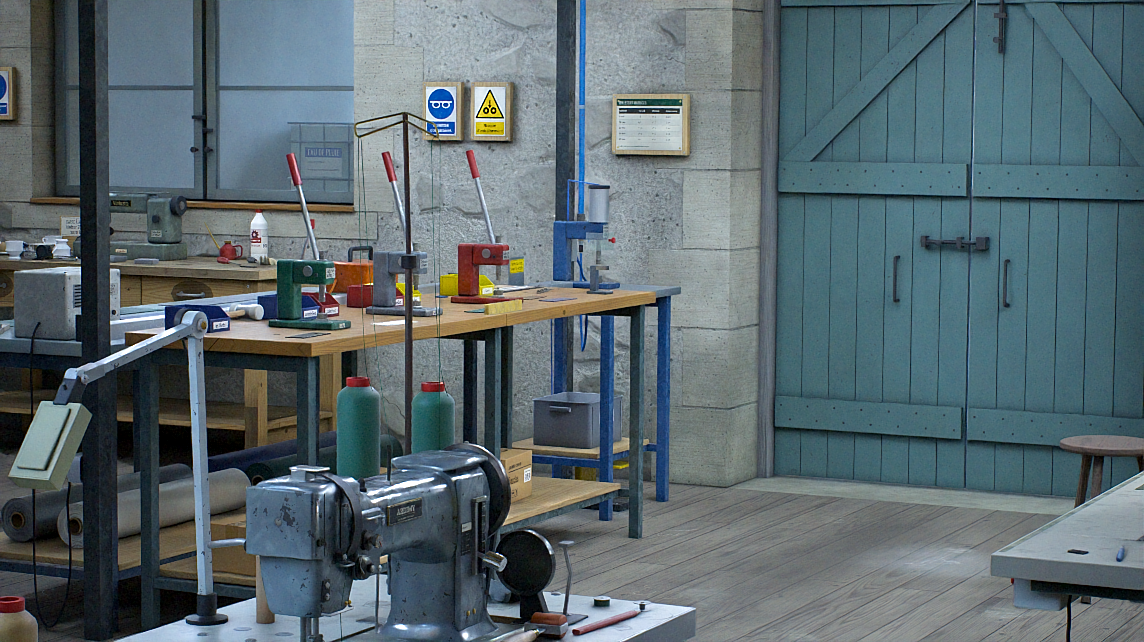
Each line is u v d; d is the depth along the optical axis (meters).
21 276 7.137
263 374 10.127
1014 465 9.819
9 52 11.454
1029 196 9.685
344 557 2.983
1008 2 9.667
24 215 11.482
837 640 7.066
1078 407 9.684
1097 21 9.539
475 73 10.346
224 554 6.996
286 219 10.823
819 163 10.074
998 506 9.535
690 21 9.880
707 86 9.867
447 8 10.384
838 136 10.056
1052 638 7.116
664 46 9.943
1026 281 9.742
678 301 9.994
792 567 8.200
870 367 10.066
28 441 3.040
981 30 9.751
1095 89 9.540
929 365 9.950
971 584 7.933
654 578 7.994
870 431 10.058
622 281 10.105
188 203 11.036
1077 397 9.683
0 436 11.367
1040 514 9.352
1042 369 9.739
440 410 3.552
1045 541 4.412
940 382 9.934
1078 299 9.653
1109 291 9.595
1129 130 9.491
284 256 10.848
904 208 9.950
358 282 8.305
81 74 6.862
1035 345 9.745
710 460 9.981
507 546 3.384
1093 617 7.422
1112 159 9.551
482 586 3.314
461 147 10.403
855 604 7.592
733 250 9.924
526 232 10.291
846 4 9.971
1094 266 9.614
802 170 10.110
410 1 10.463
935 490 9.933
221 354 6.844
